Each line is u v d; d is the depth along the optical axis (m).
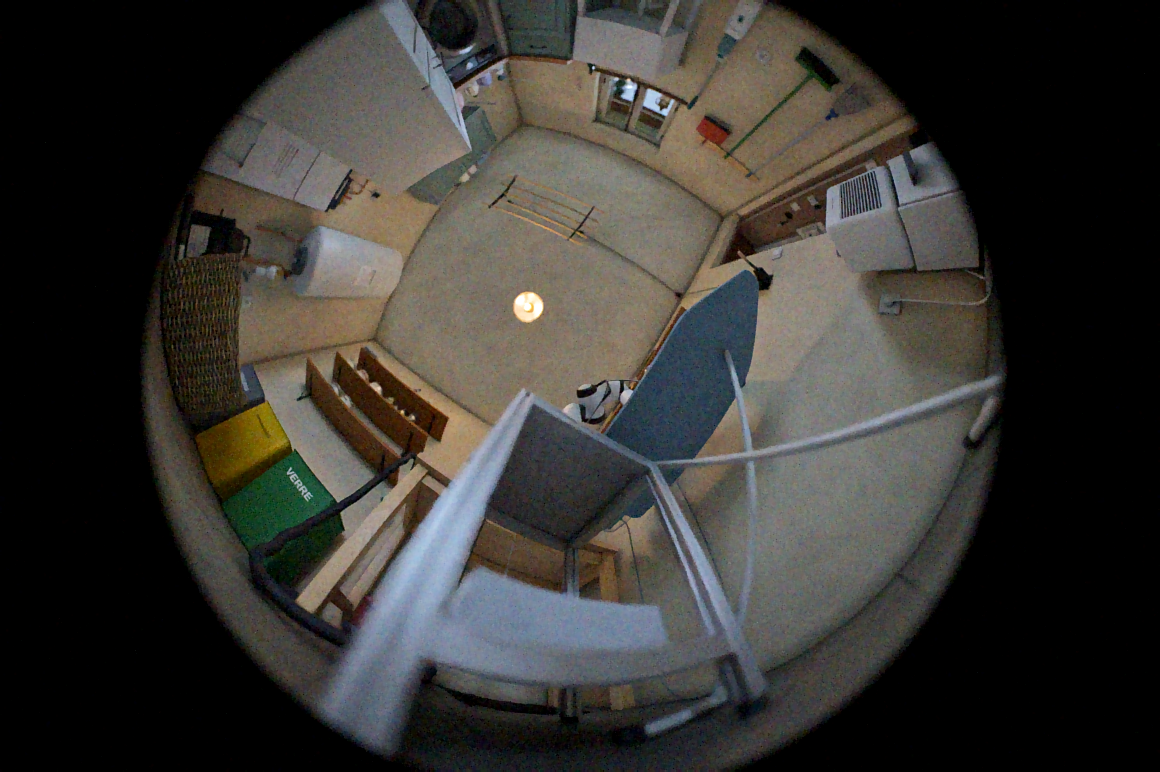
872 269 0.211
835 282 0.442
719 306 0.715
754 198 1.309
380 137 0.212
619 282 2.184
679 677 0.173
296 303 0.812
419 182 1.160
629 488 0.643
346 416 0.961
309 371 0.901
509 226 2.051
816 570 0.170
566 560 0.629
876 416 0.208
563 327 2.273
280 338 0.744
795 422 0.525
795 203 0.932
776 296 0.844
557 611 0.179
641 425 0.799
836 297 0.438
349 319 1.628
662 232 2.061
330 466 0.746
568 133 1.724
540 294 2.208
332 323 1.384
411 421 1.339
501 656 0.063
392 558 0.624
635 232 2.070
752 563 0.239
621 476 0.661
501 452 0.322
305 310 0.950
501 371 2.355
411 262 2.089
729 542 0.504
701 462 0.508
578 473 0.658
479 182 1.902
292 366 0.887
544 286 2.192
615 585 0.720
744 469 0.654
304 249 0.537
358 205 0.910
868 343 0.276
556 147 1.805
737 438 0.776
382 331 2.246
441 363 2.334
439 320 2.242
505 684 0.262
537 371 2.356
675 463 0.602
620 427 0.799
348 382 1.265
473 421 2.321
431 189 1.361
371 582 0.395
